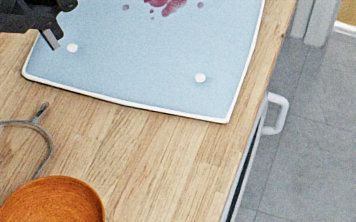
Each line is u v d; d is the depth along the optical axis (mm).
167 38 1043
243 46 1079
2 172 914
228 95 1024
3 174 912
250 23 1108
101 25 1032
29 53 1009
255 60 1102
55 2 484
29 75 987
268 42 1128
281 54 2260
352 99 2214
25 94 986
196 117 1006
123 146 970
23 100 980
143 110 1010
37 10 485
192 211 936
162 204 933
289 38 2298
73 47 1009
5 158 926
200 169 974
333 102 2192
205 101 1006
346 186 2029
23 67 993
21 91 987
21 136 948
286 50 2273
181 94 1002
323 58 2285
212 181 967
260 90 1071
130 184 940
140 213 920
